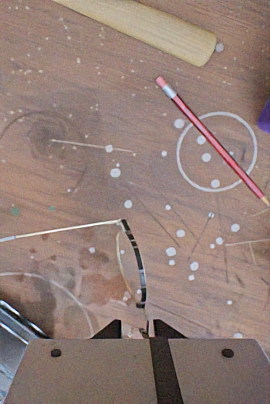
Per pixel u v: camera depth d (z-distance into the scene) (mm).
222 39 359
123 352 213
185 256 399
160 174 383
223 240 397
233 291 407
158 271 402
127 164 381
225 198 388
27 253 397
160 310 411
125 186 385
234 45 361
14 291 405
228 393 175
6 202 386
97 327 414
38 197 386
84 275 402
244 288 407
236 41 360
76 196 386
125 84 366
